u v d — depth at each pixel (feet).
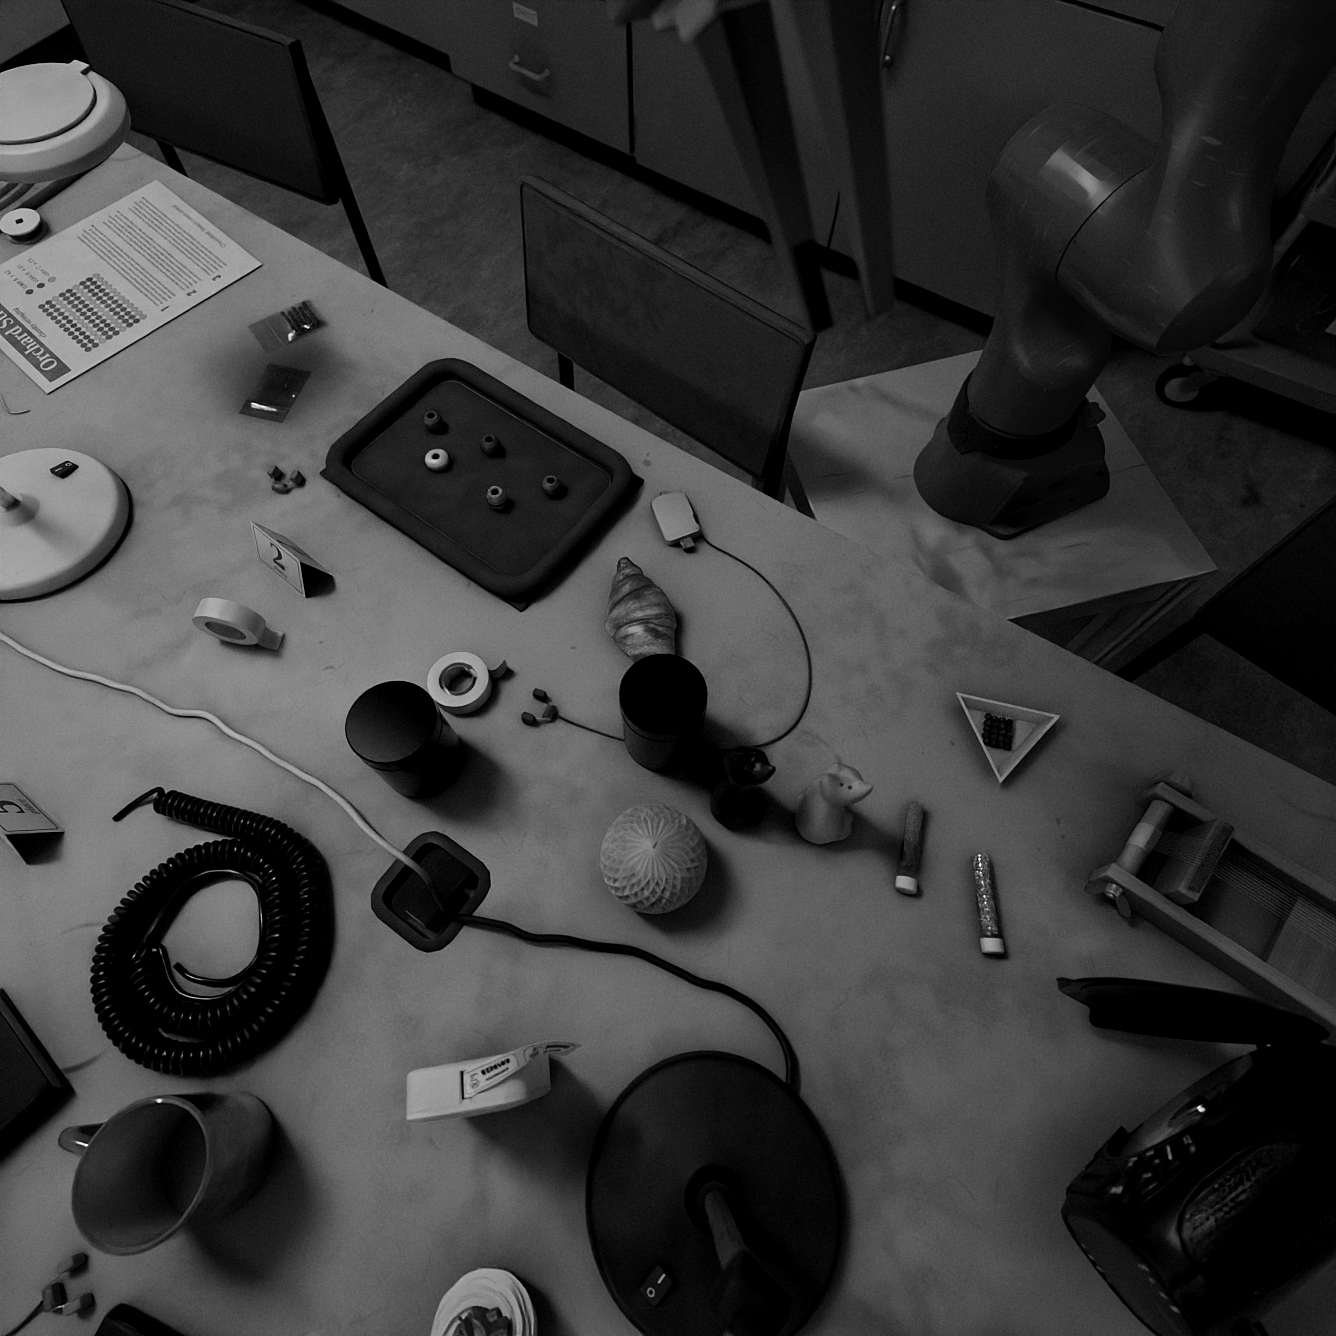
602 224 2.968
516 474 2.793
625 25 5.979
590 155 7.330
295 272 3.264
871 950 2.133
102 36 3.871
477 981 2.118
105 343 3.101
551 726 2.417
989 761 2.318
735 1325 1.066
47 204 3.444
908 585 2.602
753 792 2.161
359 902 2.210
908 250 5.966
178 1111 1.939
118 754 2.409
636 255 2.930
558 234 3.116
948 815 2.281
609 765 2.361
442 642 2.547
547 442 2.850
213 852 2.208
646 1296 1.775
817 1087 2.002
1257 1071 1.678
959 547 3.209
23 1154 1.985
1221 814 2.272
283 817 2.316
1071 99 4.737
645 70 6.139
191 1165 1.948
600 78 6.421
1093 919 2.159
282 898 2.154
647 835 2.019
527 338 6.419
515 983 2.114
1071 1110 1.978
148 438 2.915
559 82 6.676
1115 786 2.310
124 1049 2.024
